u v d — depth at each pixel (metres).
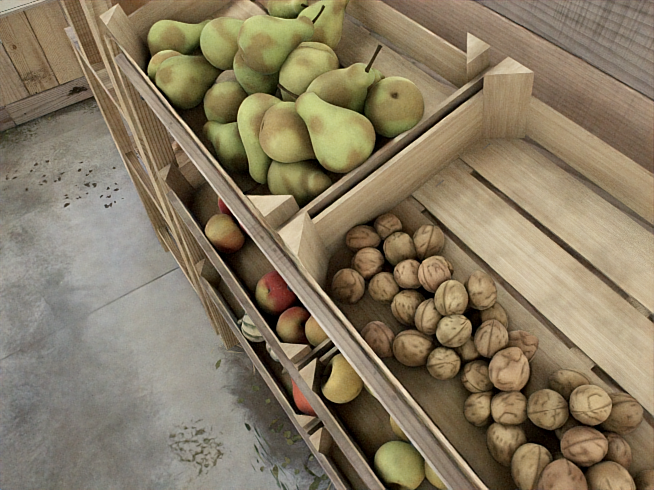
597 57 0.551
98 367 1.609
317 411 0.761
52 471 1.410
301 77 0.563
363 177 0.521
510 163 0.555
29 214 2.023
